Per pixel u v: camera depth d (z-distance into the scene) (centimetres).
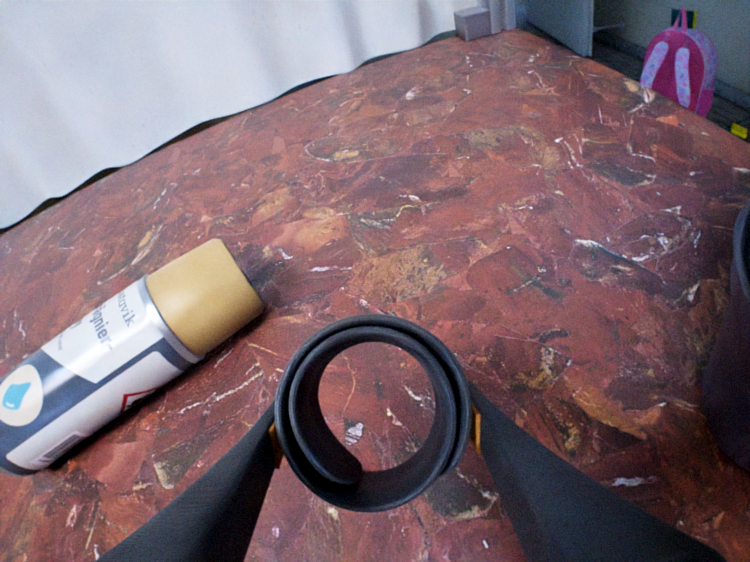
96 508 21.2
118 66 47.3
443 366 10.4
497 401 20.5
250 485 7.7
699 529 14.0
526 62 45.4
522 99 39.6
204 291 23.3
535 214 28.5
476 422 9.6
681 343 19.6
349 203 34.6
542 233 27.2
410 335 10.2
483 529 16.7
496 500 17.4
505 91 41.5
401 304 26.2
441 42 55.7
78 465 23.6
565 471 6.6
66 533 20.4
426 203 32.1
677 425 17.1
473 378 21.6
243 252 33.8
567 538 5.1
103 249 40.7
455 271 26.9
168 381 24.8
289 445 9.5
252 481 7.9
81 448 24.4
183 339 23.2
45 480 23.3
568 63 43.1
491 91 42.2
